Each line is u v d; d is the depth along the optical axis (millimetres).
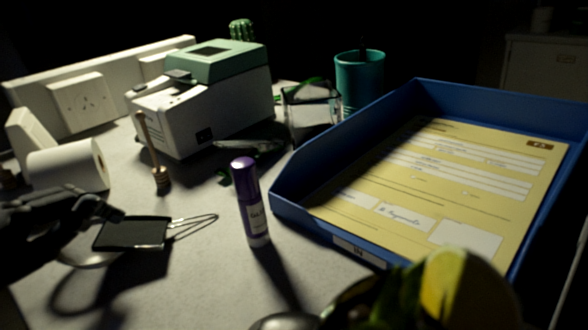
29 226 291
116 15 1861
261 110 621
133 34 1947
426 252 345
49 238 290
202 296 336
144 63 725
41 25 1237
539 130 512
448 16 2170
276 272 352
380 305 103
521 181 423
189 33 2168
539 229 289
